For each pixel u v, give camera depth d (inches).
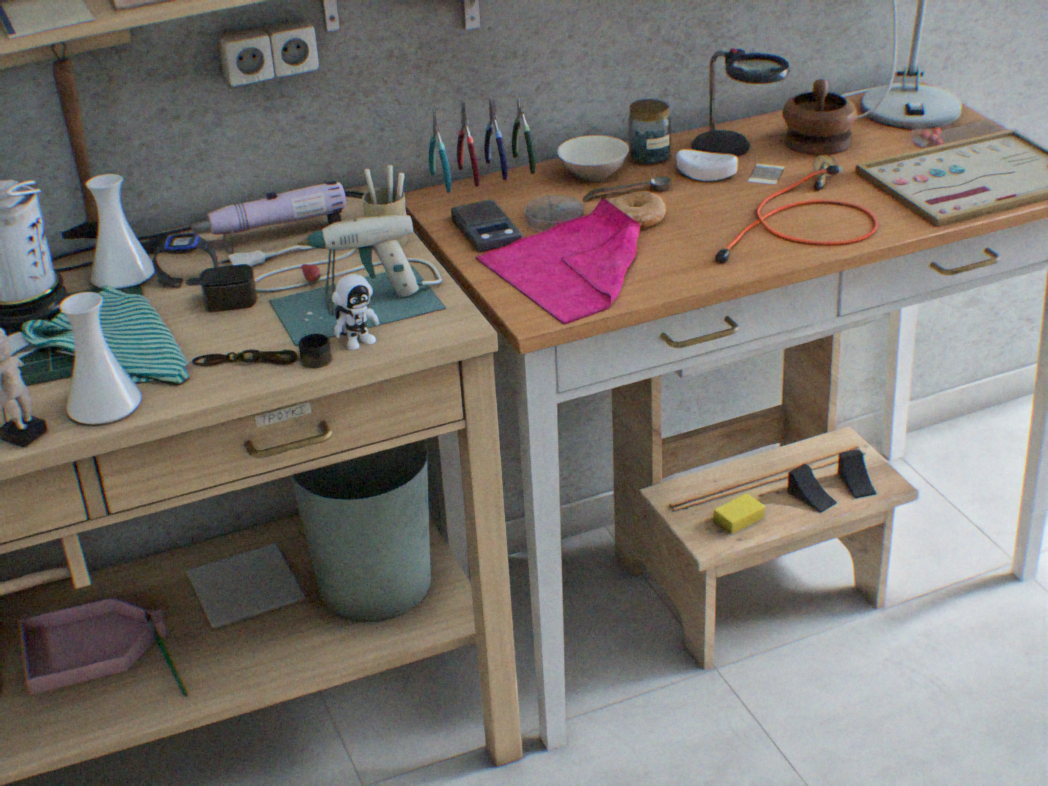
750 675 97.16
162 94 83.57
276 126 87.09
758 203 87.79
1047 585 102.49
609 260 82.32
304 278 81.45
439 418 77.71
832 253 82.24
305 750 93.75
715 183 90.32
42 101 81.12
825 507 94.97
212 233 83.50
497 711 89.37
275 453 73.30
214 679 86.96
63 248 85.61
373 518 86.06
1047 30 105.25
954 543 106.97
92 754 82.80
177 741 94.87
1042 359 94.57
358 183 90.82
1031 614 100.14
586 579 106.19
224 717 85.09
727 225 85.65
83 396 70.09
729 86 97.46
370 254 77.23
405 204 90.20
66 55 79.69
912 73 97.86
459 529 102.87
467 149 92.51
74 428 70.38
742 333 82.77
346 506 85.40
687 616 98.23
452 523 102.39
